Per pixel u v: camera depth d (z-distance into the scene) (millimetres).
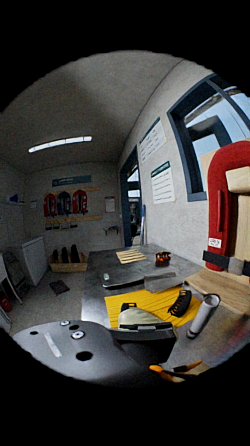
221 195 279
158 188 872
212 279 317
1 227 908
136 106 784
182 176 587
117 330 83
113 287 406
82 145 1508
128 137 1456
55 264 1864
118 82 388
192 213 553
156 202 929
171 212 746
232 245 284
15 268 834
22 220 1707
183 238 640
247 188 168
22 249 1092
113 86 438
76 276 1865
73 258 2103
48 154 1398
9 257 816
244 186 176
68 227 2190
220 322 120
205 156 356
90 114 822
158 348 65
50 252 2043
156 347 61
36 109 336
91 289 381
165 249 848
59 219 2096
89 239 2349
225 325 98
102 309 269
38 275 1371
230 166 218
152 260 668
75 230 2244
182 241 650
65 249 2091
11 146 588
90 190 2291
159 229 924
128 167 1898
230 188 228
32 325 372
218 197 280
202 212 481
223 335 70
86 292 355
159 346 67
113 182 2460
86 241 2329
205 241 468
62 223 2140
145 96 609
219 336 75
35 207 1873
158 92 478
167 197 769
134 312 225
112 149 1855
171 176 687
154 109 644
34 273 1255
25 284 944
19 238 1510
